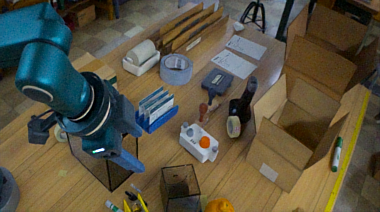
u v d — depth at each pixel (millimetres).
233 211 615
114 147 348
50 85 246
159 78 958
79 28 2943
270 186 710
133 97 908
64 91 266
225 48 1060
